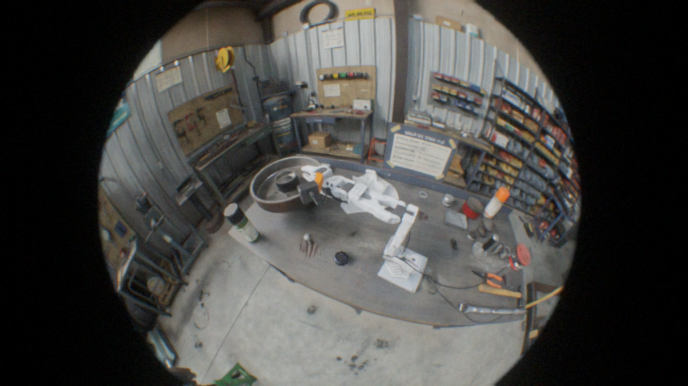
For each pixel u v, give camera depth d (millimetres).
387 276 424
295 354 718
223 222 1708
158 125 717
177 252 1239
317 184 317
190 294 925
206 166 1197
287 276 1033
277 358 669
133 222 568
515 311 169
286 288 1149
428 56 1109
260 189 635
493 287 292
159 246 984
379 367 614
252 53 1441
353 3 818
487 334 504
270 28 1335
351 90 1915
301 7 964
